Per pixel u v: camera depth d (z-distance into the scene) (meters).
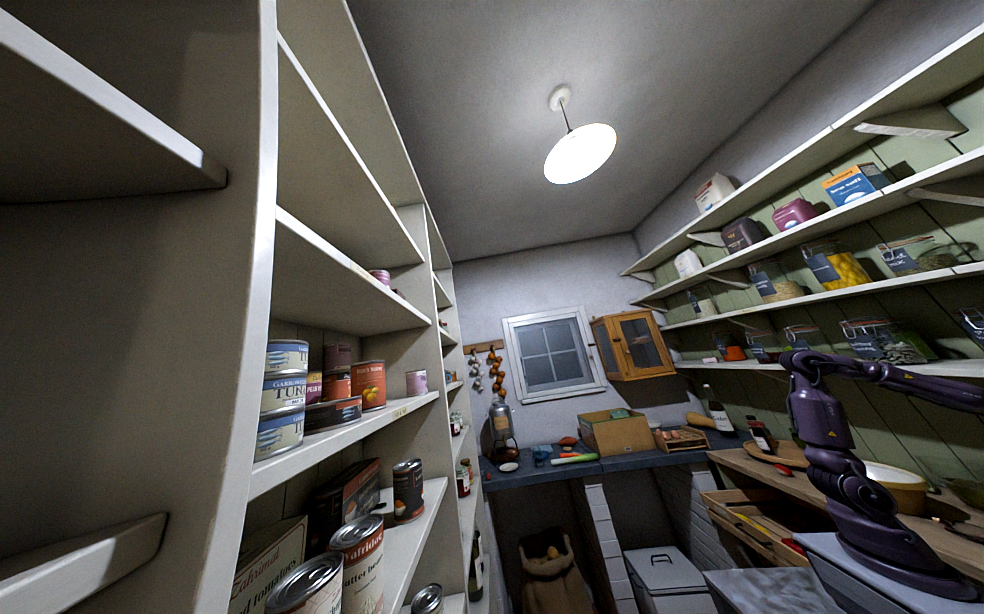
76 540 0.161
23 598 0.130
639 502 1.868
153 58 0.285
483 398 2.102
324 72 0.646
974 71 0.877
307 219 0.694
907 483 0.949
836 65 1.144
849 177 1.030
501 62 0.933
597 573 1.623
